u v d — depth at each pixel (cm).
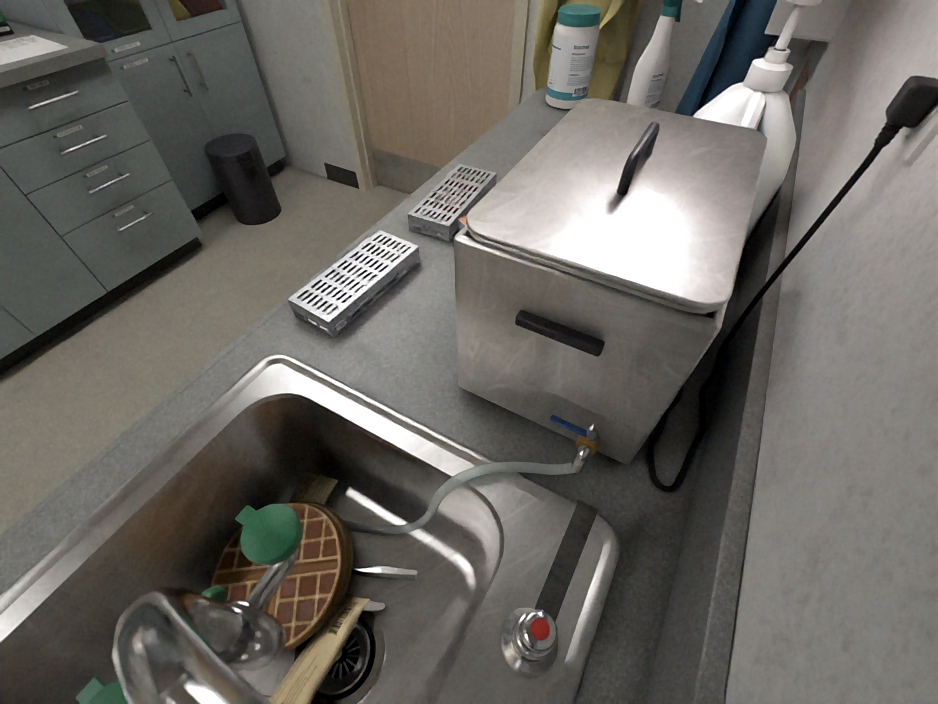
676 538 43.6
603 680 36.2
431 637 54.7
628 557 42.4
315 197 254.3
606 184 39.9
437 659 53.0
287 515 24.9
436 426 51.9
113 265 184.2
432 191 80.3
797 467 31.4
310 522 57.1
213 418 52.5
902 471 21.3
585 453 43.7
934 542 17.9
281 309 64.9
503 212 37.0
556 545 43.0
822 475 27.9
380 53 203.5
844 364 31.0
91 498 46.3
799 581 25.6
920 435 21.1
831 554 23.8
